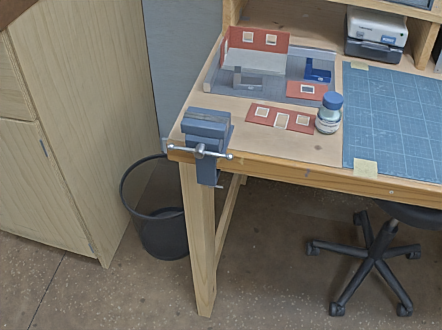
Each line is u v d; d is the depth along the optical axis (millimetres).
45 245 1339
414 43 781
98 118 1051
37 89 754
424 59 728
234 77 658
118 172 1253
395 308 1192
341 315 1157
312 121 624
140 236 1347
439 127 624
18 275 1248
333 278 1275
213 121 531
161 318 1174
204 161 586
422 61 733
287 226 1420
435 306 1188
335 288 1250
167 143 590
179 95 1426
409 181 544
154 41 1274
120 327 1147
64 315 1162
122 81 1156
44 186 952
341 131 613
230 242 1372
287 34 723
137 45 1208
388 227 1086
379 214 1457
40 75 754
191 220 784
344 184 565
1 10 586
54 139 854
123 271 1283
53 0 733
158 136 1586
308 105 651
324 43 804
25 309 1164
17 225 1186
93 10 900
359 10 747
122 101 1185
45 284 1233
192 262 920
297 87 681
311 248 1306
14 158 892
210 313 1176
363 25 710
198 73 1334
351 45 744
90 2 877
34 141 820
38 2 687
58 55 802
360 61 760
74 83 893
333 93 577
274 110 641
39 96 766
